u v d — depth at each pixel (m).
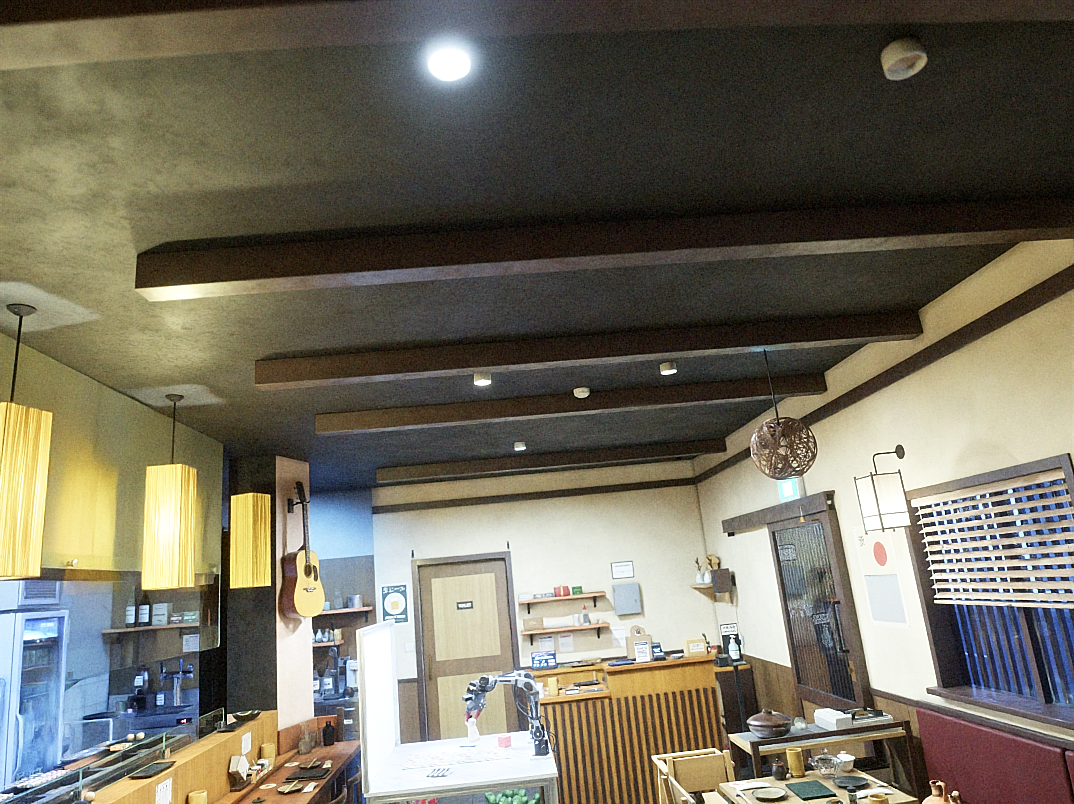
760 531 5.706
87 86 1.430
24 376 2.699
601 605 7.071
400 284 2.539
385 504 7.252
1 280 2.196
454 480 7.336
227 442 4.687
